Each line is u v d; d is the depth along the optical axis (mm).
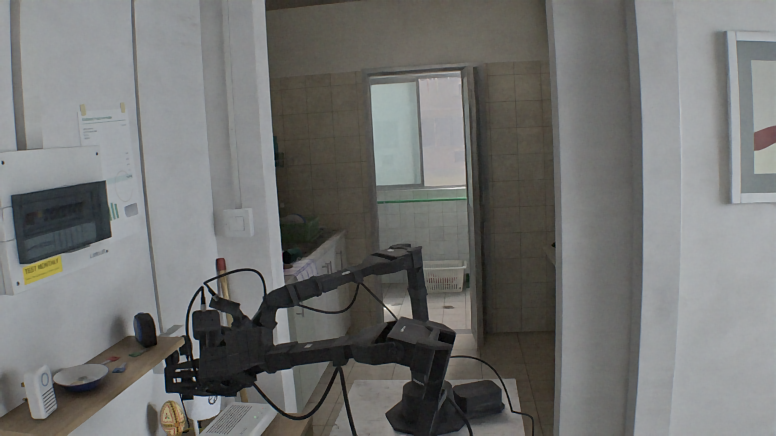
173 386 946
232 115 1825
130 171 1390
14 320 966
